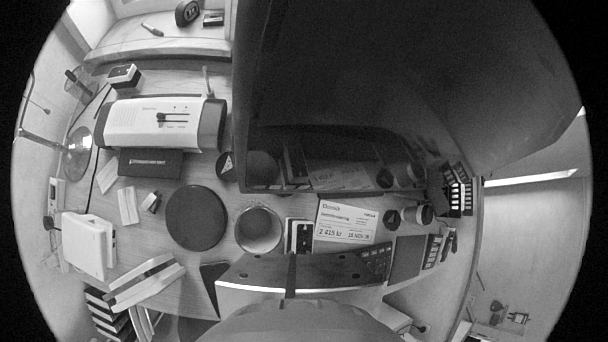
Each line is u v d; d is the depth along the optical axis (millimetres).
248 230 327
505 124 67
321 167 147
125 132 201
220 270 297
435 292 672
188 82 311
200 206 288
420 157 139
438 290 659
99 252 142
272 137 91
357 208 436
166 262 221
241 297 84
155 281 172
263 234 337
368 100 65
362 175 185
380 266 433
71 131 155
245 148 102
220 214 302
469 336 742
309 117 76
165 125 236
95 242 140
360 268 114
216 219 297
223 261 303
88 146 187
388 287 464
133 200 242
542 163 381
